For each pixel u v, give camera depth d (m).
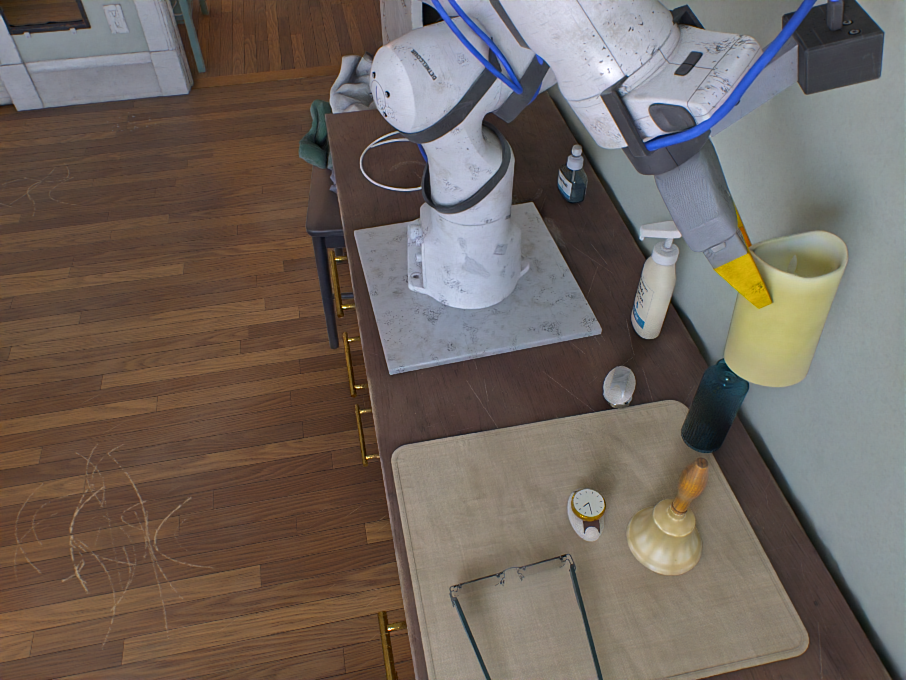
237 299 2.294
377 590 1.646
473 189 0.898
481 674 0.703
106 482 1.840
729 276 0.555
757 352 0.634
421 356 0.973
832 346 0.748
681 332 1.019
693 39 0.473
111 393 2.036
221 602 1.628
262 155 2.847
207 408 2.000
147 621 1.599
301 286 2.334
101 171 2.774
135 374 2.084
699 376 0.964
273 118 3.035
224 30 3.601
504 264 1.017
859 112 0.661
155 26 2.947
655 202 1.108
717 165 0.550
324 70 3.310
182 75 3.110
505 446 0.883
